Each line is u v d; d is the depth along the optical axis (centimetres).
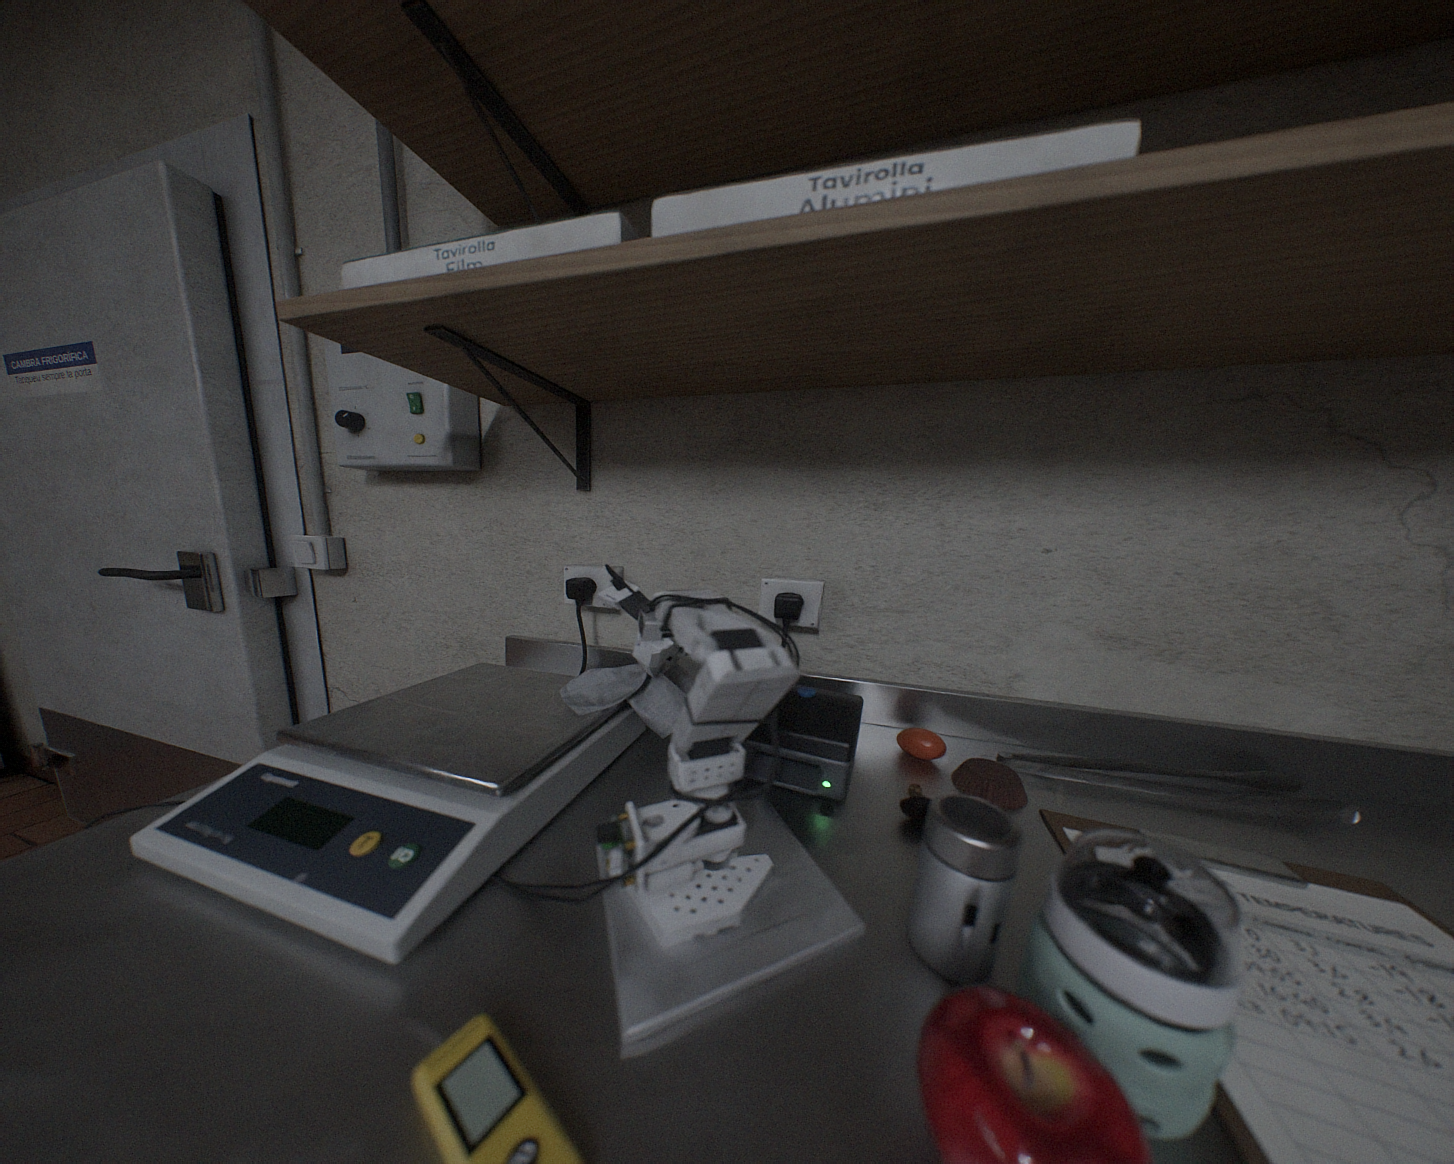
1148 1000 16.9
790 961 24.3
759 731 41.3
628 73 40.4
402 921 23.8
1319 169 20.4
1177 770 45.5
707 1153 17.1
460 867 26.6
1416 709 43.3
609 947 25.3
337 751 34.2
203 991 22.2
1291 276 28.3
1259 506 44.1
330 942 25.0
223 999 21.9
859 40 37.0
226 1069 19.1
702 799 28.3
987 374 46.8
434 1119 17.0
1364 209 22.6
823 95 41.8
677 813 28.3
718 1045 20.7
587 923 26.8
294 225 72.9
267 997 22.0
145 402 79.8
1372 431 40.8
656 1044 20.7
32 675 113.0
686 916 25.5
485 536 73.0
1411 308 31.4
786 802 39.7
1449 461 39.7
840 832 36.0
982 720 53.1
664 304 34.9
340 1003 21.9
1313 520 43.1
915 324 36.5
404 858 26.7
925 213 24.8
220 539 80.6
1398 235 24.4
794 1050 20.6
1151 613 48.3
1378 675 43.7
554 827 35.3
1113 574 48.7
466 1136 16.4
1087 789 43.7
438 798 31.0
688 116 44.4
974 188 24.0
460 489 72.7
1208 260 27.1
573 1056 20.1
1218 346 38.4
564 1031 21.0
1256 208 22.9
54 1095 18.1
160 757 101.0
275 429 81.8
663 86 41.5
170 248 71.0
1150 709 49.9
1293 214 23.2
